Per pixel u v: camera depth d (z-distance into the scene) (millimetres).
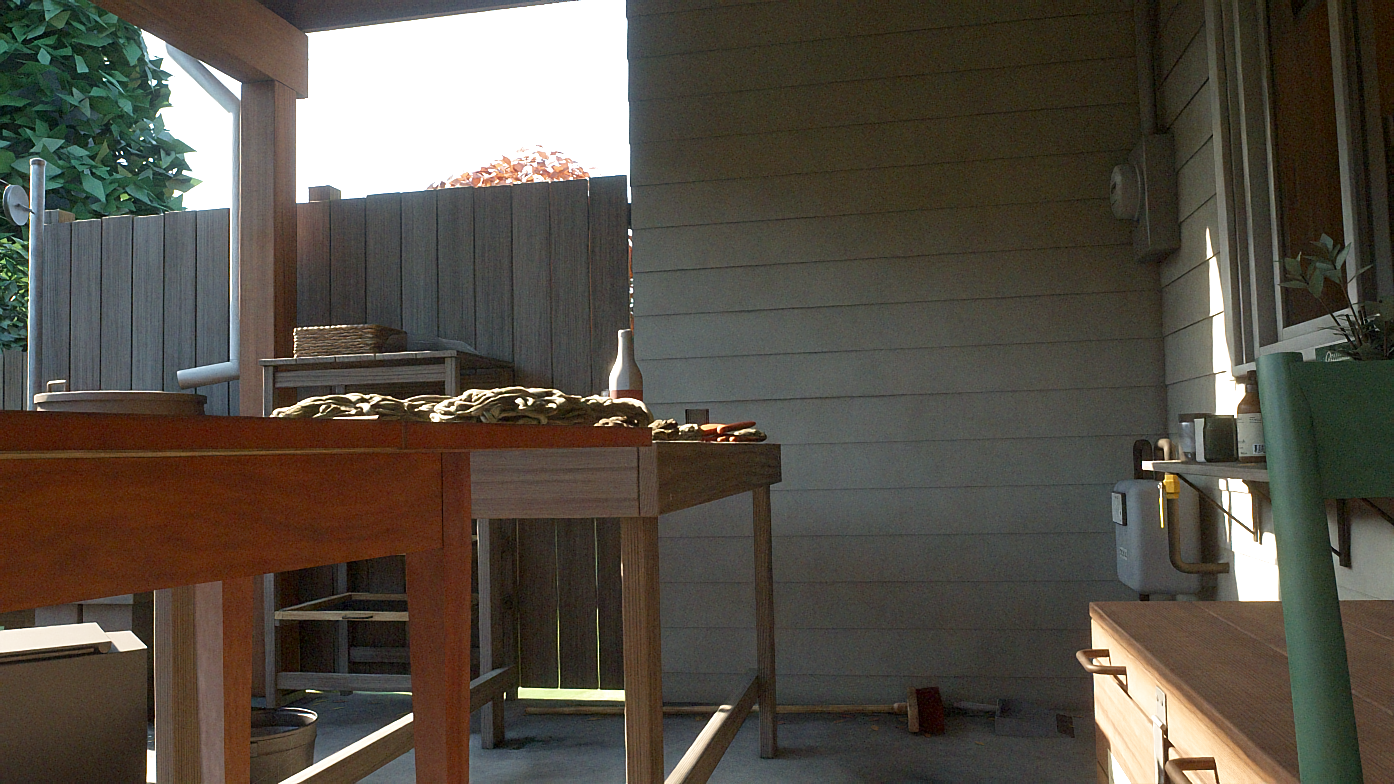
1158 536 2792
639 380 2597
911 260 3460
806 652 3463
